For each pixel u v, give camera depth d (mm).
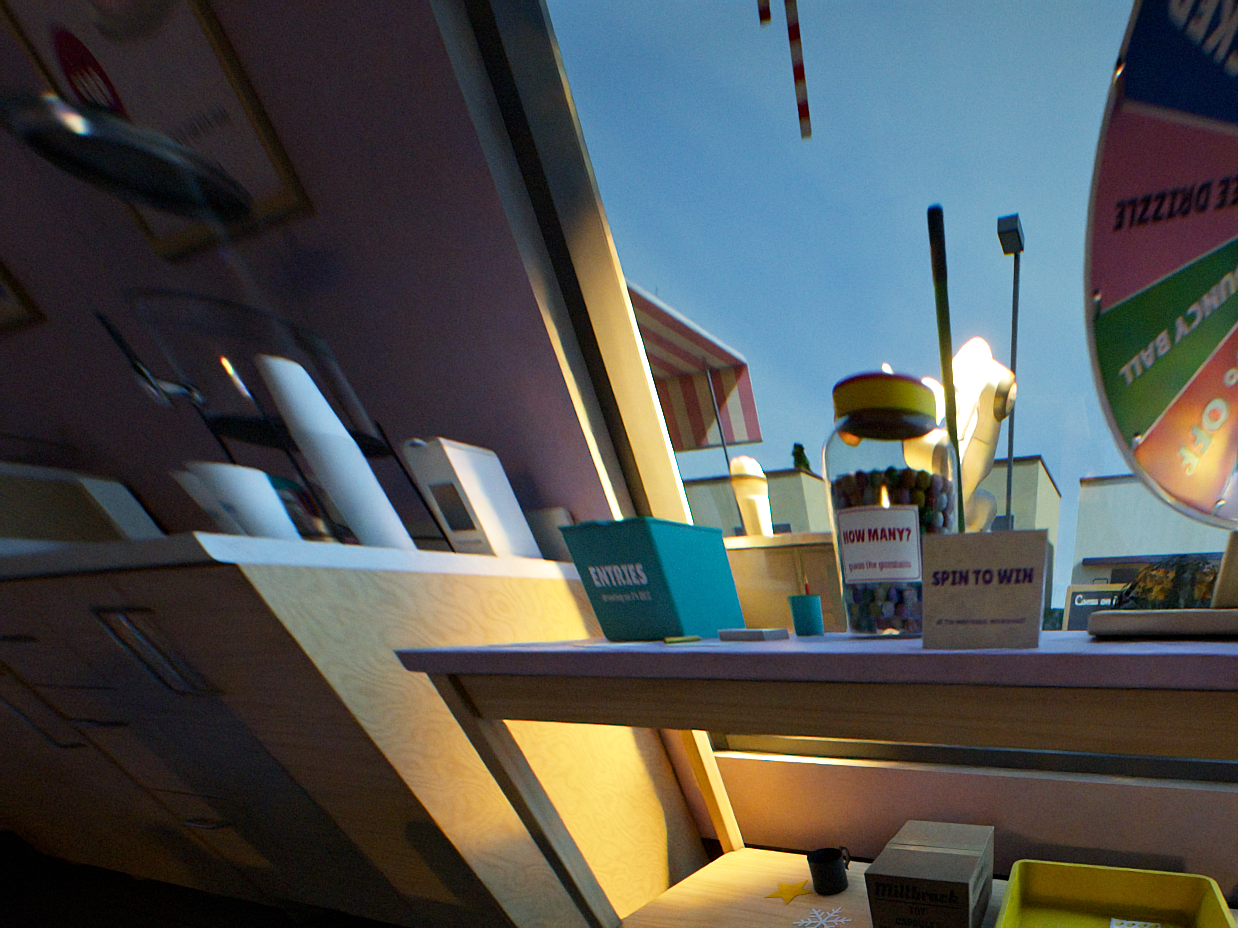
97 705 985
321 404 729
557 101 781
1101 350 498
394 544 821
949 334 824
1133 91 408
